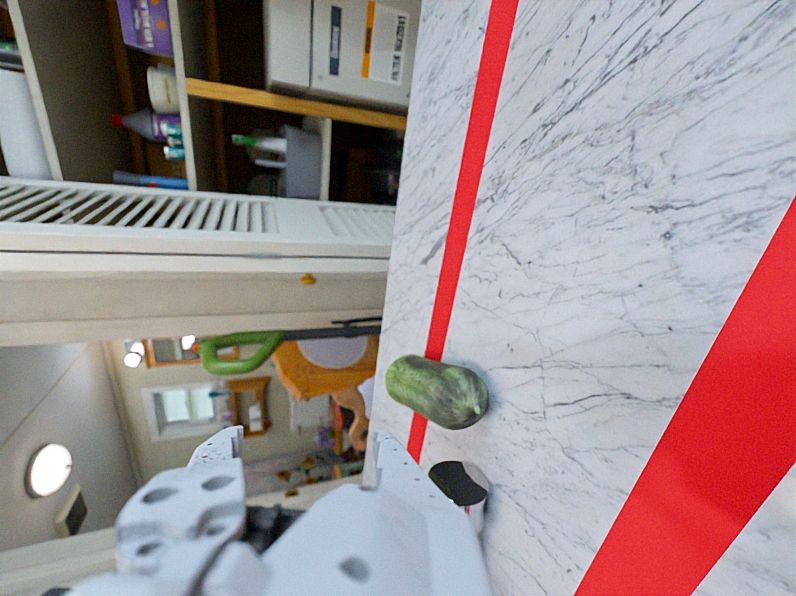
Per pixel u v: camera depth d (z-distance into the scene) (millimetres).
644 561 168
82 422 2294
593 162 186
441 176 341
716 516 140
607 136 179
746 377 130
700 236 142
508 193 251
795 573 120
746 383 130
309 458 3661
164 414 3109
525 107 232
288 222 714
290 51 857
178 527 55
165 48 889
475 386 263
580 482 201
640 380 167
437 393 266
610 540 184
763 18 123
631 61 166
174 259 562
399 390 332
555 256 213
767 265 124
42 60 830
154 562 52
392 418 497
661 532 160
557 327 213
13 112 844
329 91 930
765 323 125
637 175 165
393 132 1504
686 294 148
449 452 345
